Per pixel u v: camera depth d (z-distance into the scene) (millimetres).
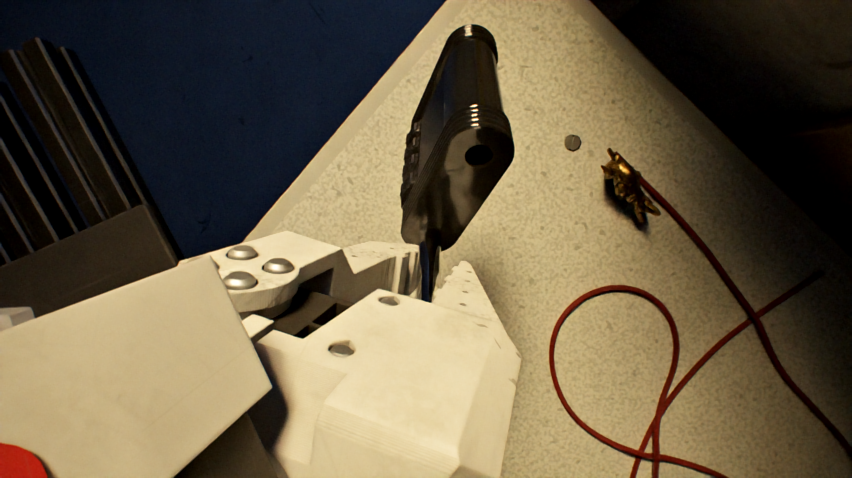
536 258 314
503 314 320
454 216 147
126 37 1015
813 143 294
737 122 359
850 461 336
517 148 304
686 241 313
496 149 126
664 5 312
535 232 312
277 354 67
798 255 314
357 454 56
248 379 53
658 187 308
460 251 314
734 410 330
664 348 324
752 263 315
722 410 330
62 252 276
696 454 335
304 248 100
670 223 311
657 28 337
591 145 304
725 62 314
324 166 305
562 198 308
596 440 334
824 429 332
